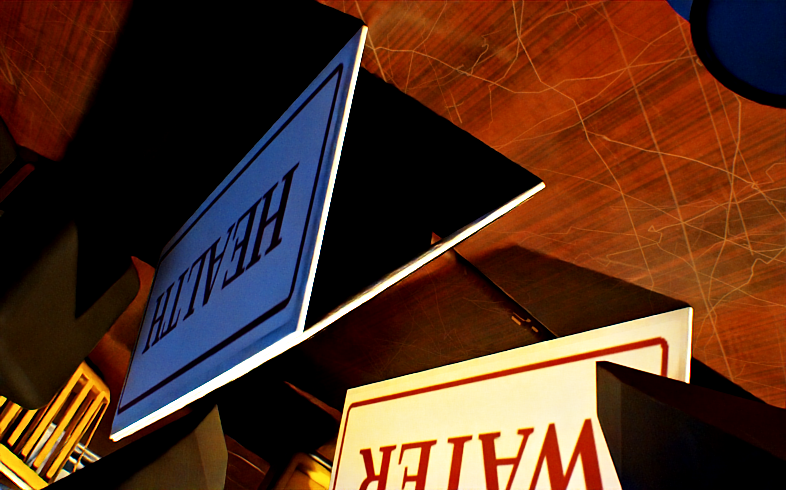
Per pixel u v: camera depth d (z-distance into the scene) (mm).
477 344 310
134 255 399
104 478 107
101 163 346
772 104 84
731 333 240
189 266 307
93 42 285
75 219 352
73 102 321
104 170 350
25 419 505
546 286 265
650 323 249
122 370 542
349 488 361
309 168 215
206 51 261
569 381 268
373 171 264
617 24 184
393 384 360
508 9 195
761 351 239
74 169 362
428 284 296
